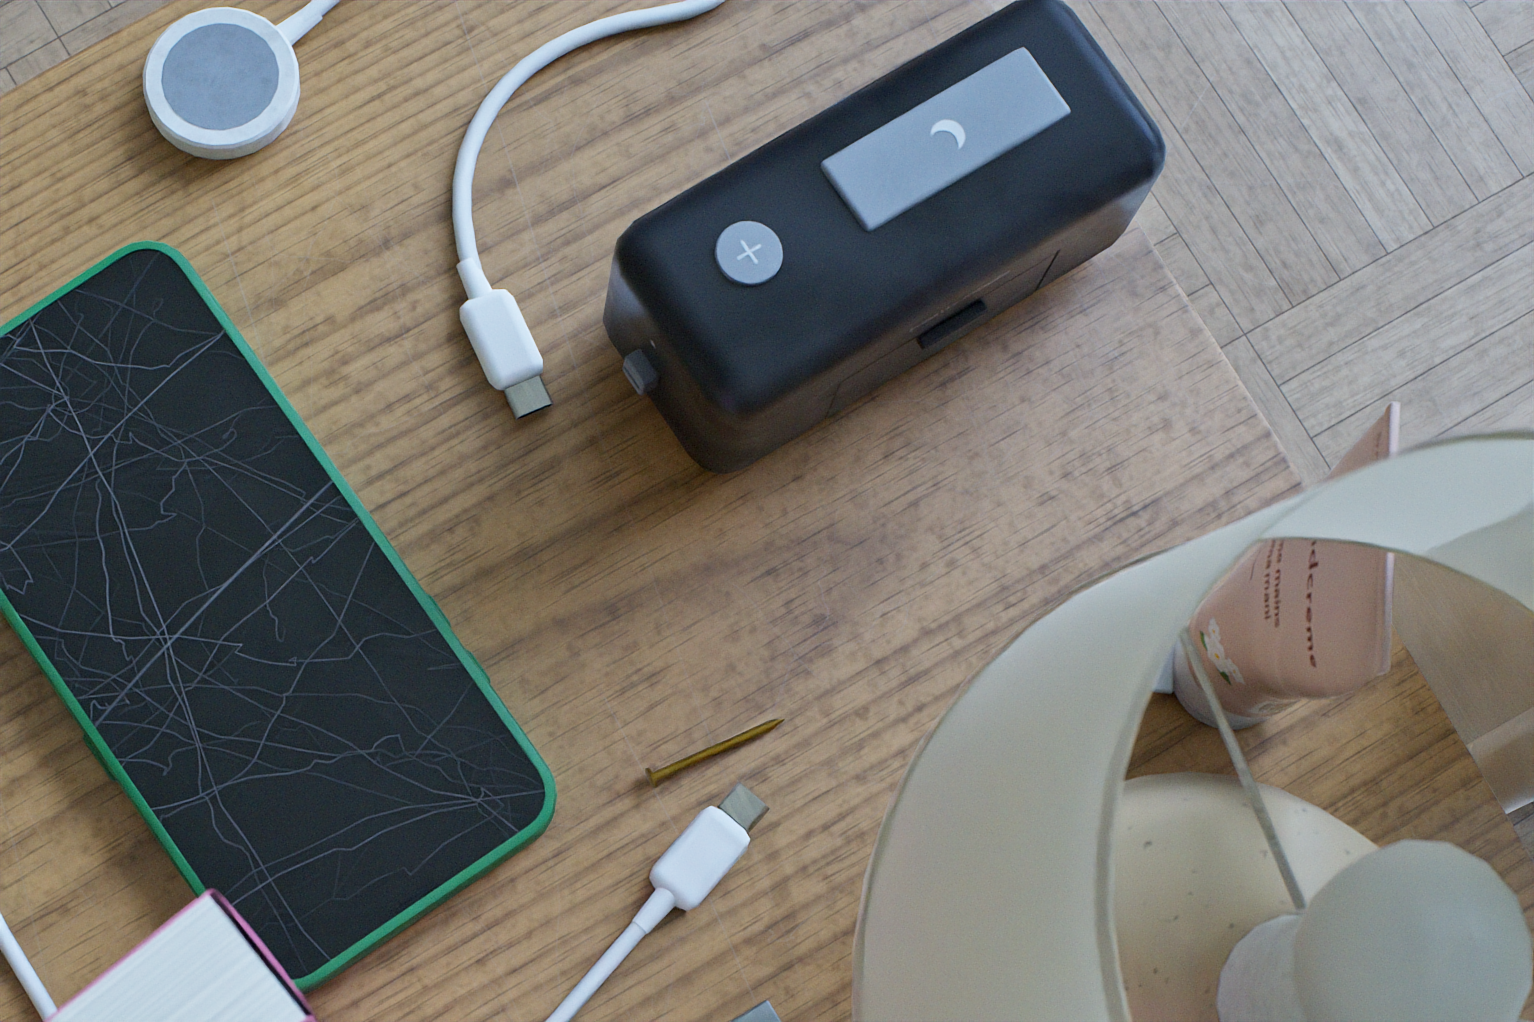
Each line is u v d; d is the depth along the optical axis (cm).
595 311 70.0
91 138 70.4
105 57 70.6
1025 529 69.5
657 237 64.0
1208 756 69.0
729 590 69.4
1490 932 46.2
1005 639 69.3
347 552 68.5
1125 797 62.8
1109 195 64.4
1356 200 121.5
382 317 70.0
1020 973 45.8
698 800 69.0
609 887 68.8
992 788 48.7
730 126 70.3
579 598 69.4
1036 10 64.5
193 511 68.6
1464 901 46.4
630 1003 68.6
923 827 52.4
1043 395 69.8
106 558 68.6
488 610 69.4
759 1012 68.3
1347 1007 48.1
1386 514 51.7
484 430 69.7
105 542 68.6
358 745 68.2
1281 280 121.2
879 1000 53.5
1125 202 65.3
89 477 68.7
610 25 70.2
